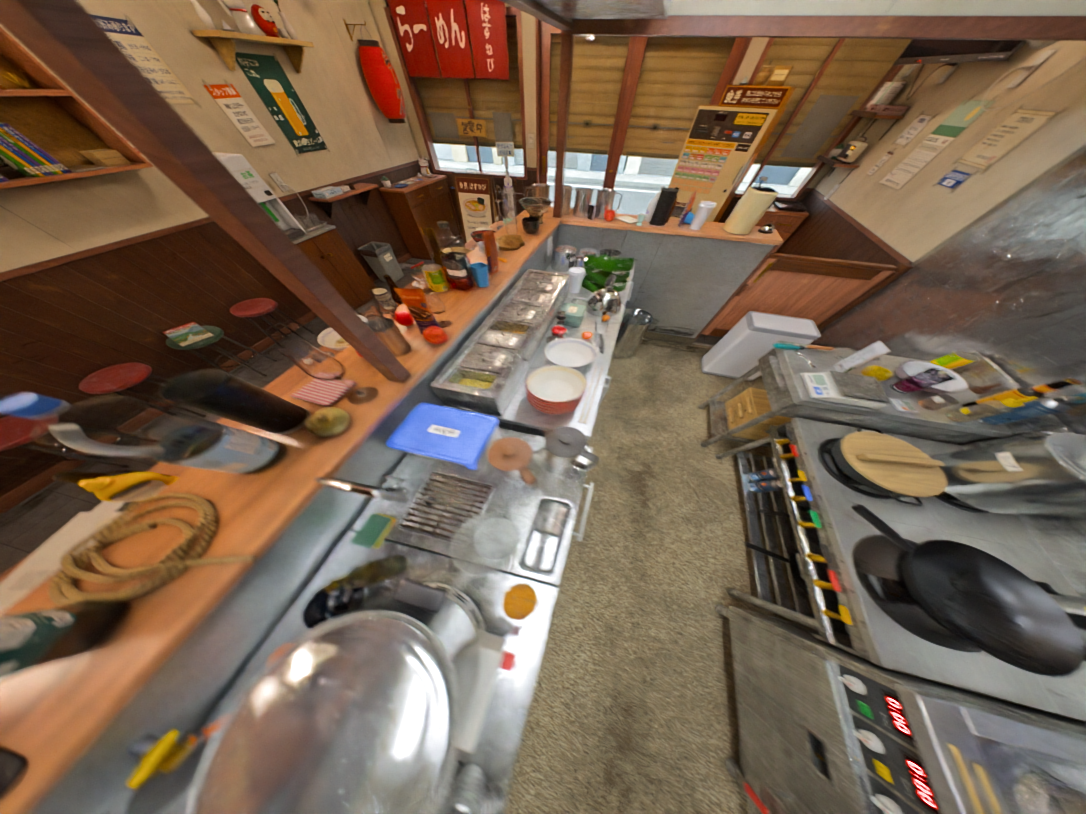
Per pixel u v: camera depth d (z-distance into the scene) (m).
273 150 1.907
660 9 0.782
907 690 0.539
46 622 0.340
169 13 1.377
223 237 1.808
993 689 0.622
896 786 0.529
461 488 0.768
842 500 0.903
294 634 0.563
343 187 2.287
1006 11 0.816
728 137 2.112
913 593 0.666
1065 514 0.802
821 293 1.736
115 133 1.267
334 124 2.204
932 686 0.604
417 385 0.795
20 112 1.129
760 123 1.977
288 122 1.930
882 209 1.783
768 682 0.823
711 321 2.115
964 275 1.245
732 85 1.931
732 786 0.884
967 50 1.398
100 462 1.456
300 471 0.557
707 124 2.113
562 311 1.169
